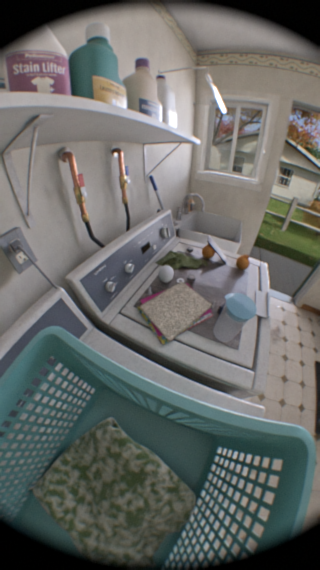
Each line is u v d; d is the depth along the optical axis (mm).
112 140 433
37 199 327
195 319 481
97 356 163
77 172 371
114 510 107
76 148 351
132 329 472
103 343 433
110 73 149
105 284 496
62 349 205
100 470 178
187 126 876
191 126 928
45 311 326
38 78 73
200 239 1121
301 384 948
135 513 102
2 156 188
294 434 88
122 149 514
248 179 1067
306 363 1079
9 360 239
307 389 901
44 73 73
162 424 278
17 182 252
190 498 132
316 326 1366
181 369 443
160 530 86
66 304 377
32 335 294
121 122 229
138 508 109
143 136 412
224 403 309
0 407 108
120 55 220
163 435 259
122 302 551
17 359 146
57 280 495
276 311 1574
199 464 207
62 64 77
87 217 477
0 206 242
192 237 1143
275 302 1674
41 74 71
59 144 299
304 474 54
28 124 117
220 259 750
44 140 227
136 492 138
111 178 543
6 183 231
